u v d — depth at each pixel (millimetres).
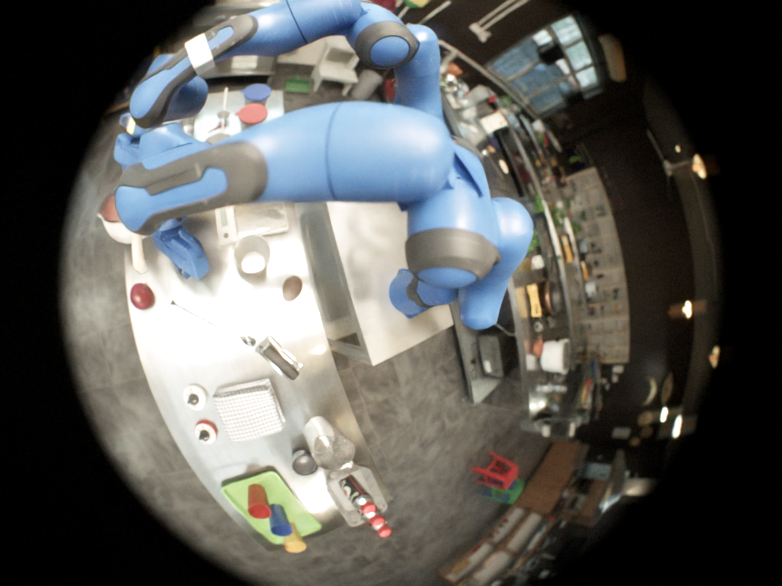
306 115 156
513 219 270
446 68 1579
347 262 728
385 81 1908
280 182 173
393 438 1582
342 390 669
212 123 510
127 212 127
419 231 232
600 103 2222
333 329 1336
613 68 1103
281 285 621
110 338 605
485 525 2110
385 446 1531
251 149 141
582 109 2577
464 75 2073
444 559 1580
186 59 113
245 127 550
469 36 1383
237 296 544
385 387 1624
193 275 317
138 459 489
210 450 399
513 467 1815
